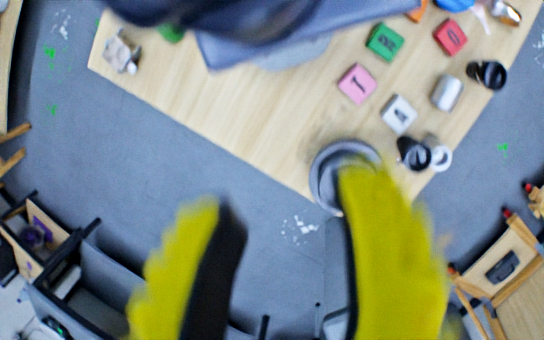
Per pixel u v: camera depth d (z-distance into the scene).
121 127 1.373
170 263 0.075
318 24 0.176
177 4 0.096
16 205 1.556
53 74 1.299
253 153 0.432
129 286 1.614
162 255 1.745
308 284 1.629
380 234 0.056
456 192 1.208
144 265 1.839
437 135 0.367
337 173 0.081
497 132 1.035
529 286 1.058
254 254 1.587
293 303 1.733
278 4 0.113
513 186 1.122
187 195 1.484
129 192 1.557
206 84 0.396
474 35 0.291
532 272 1.080
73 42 1.195
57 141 1.506
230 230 0.091
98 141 1.441
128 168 1.481
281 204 1.406
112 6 0.084
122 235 1.744
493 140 1.056
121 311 1.820
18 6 0.873
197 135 1.319
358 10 0.166
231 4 0.115
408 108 0.343
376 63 0.342
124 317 1.871
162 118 1.310
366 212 0.063
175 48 0.378
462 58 0.310
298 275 1.606
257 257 1.593
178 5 0.097
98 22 1.131
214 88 0.397
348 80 0.343
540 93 0.886
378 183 0.072
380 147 0.392
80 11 1.111
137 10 0.089
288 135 0.410
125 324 1.827
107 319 1.768
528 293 1.039
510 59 0.288
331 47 0.345
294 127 0.403
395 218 0.057
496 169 1.110
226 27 0.122
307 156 0.419
